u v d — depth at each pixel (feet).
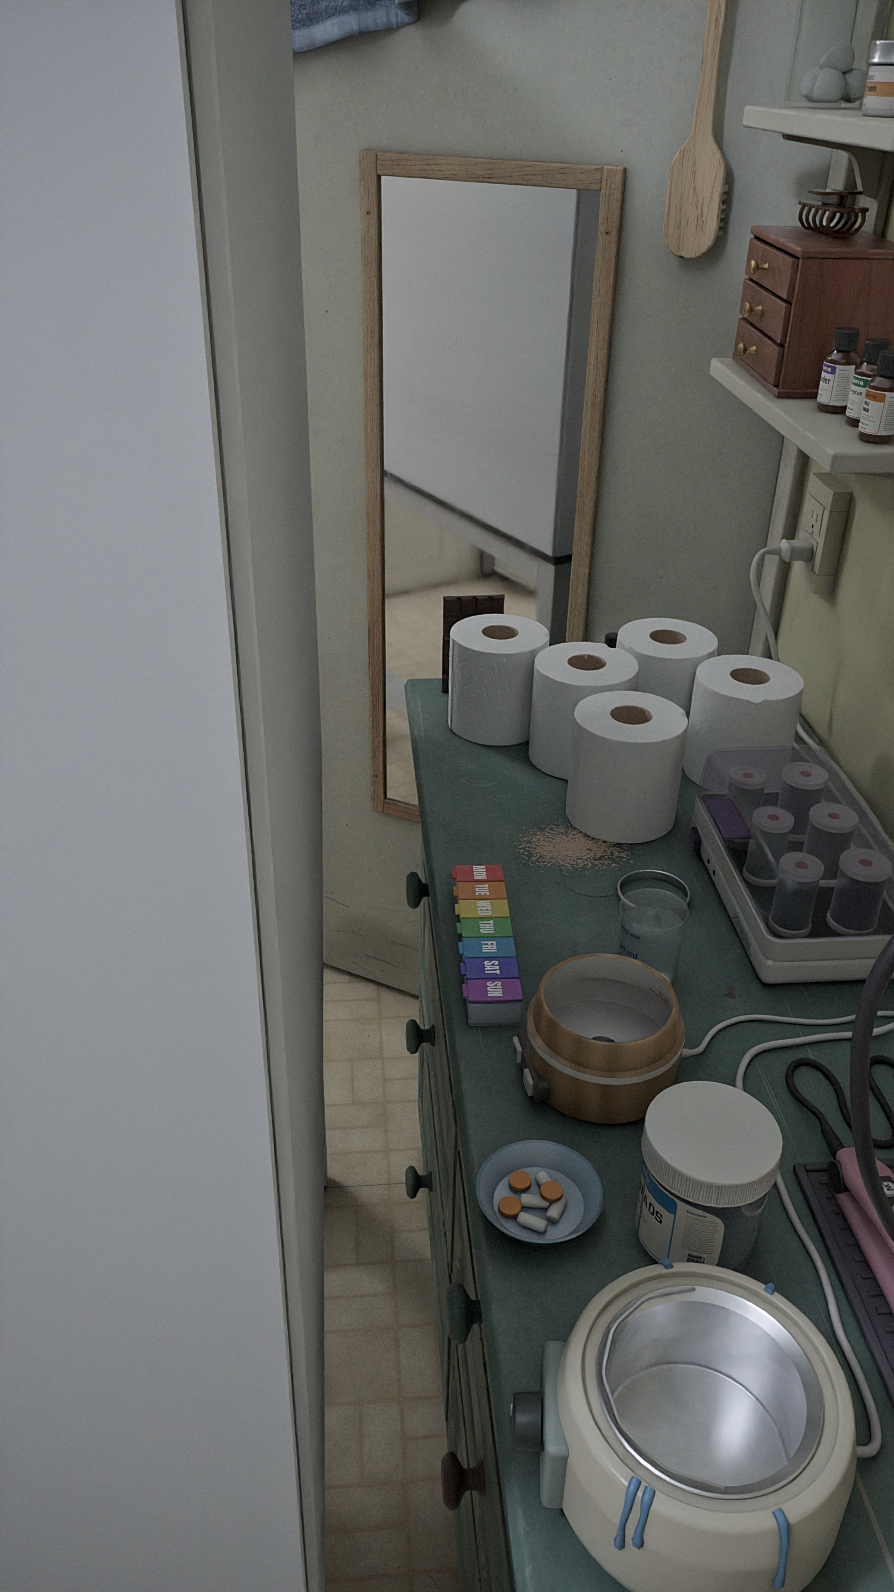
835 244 3.593
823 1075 2.926
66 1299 1.481
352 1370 5.141
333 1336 5.273
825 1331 2.336
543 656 4.098
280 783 1.414
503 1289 2.394
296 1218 1.491
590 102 4.501
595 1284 2.409
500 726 4.256
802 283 3.561
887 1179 2.481
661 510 5.098
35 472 0.965
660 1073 2.697
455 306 5.064
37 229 0.877
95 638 1.042
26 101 0.837
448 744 4.298
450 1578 4.459
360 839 6.750
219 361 0.954
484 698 4.207
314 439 5.685
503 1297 2.379
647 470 5.045
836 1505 1.825
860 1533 2.021
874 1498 2.070
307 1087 2.011
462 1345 3.702
